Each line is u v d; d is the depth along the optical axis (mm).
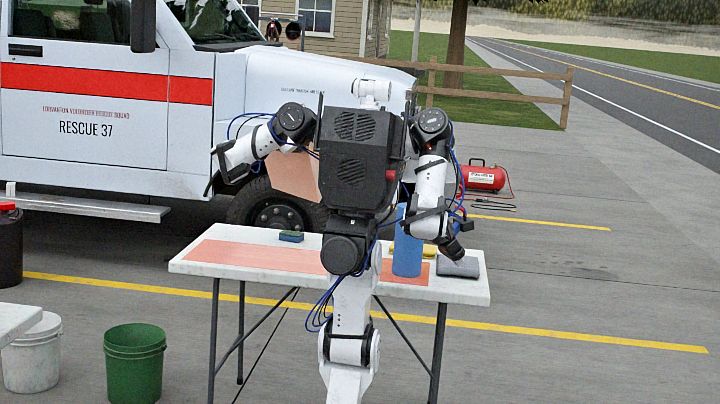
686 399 3717
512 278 5380
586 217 7403
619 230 6989
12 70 4826
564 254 6076
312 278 2823
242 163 2446
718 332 4636
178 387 3462
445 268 2953
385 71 5337
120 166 4896
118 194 6900
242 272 2848
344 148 2227
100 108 4815
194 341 3959
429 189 2249
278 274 2835
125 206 4862
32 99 4853
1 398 3237
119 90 4775
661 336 4507
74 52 4756
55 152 4913
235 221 4876
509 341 4271
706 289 5456
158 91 4748
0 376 3425
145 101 4772
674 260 6141
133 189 4906
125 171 4886
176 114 4768
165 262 5154
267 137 2412
